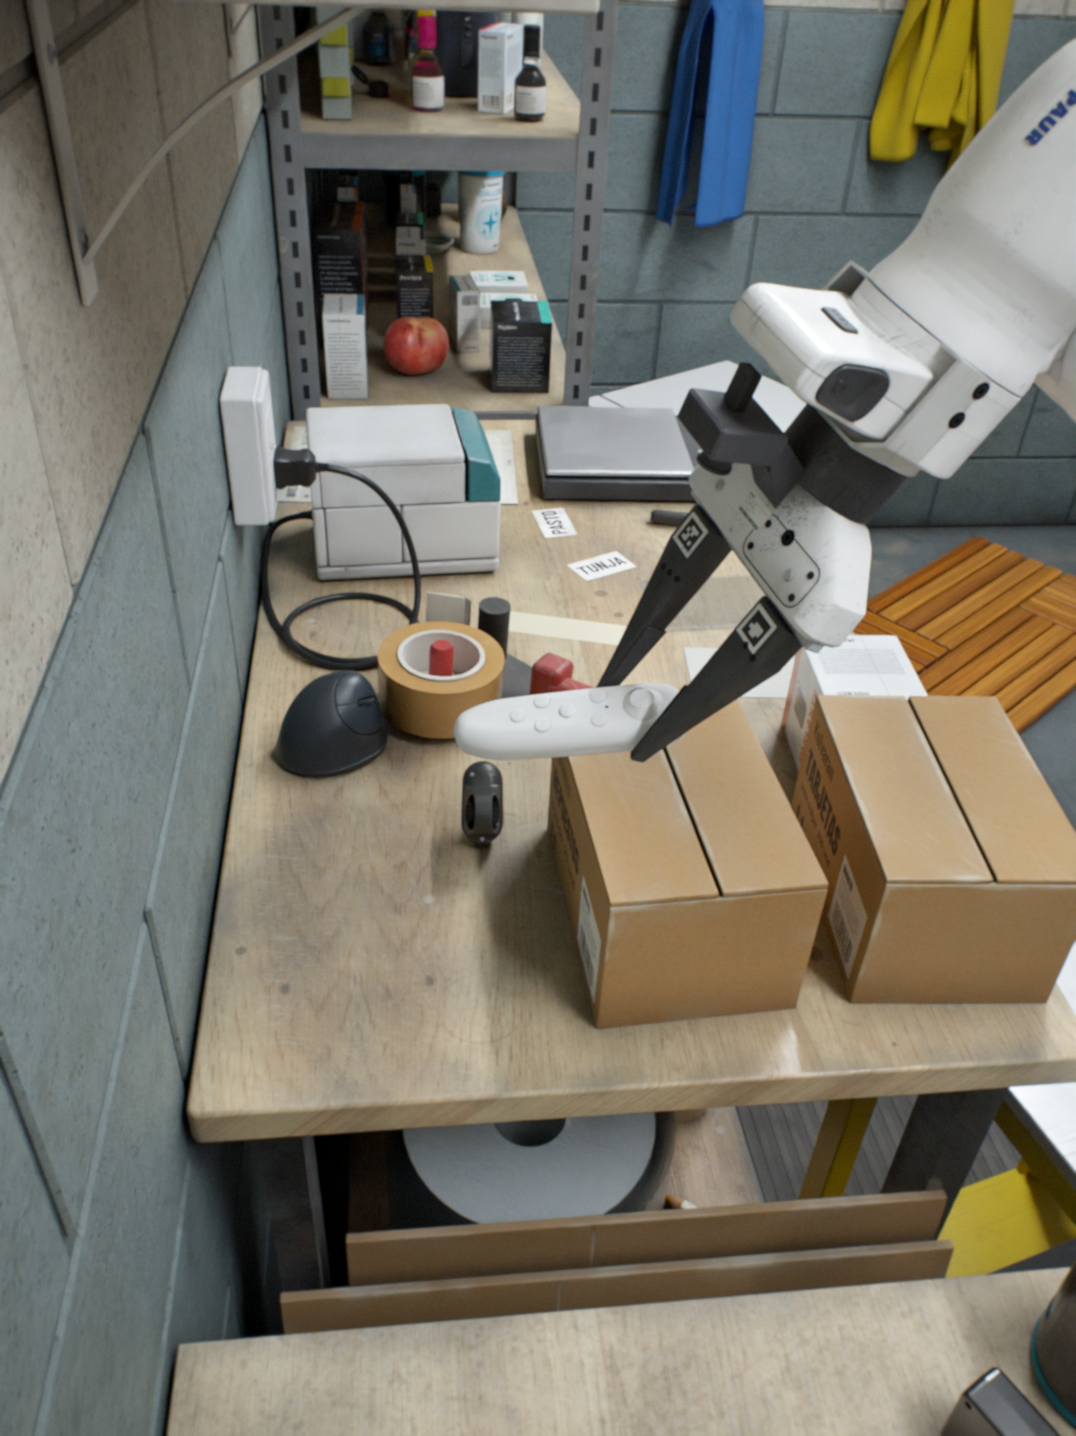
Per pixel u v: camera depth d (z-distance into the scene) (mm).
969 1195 1472
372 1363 683
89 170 585
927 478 3136
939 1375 691
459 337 1847
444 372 1795
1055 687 2587
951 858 764
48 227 512
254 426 998
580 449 1426
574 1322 707
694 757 836
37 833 471
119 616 619
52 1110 478
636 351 2842
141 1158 629
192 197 887
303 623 1171
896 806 803
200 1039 773
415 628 1062
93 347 582
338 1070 758
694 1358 693
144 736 668
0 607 434
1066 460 3147
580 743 641
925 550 3121
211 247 991
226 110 1094
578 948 839
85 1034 529
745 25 2379
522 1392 674
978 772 836
